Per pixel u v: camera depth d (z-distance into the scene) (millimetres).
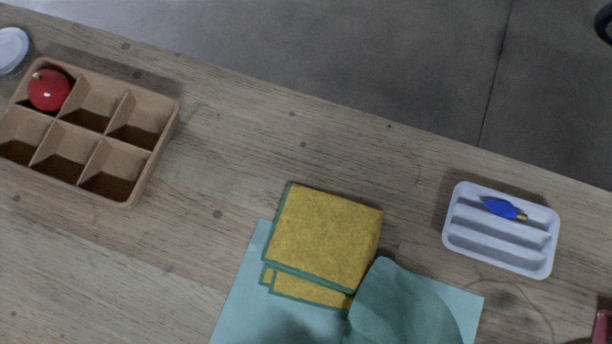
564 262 618
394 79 1703
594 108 1650
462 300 604
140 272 624
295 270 611
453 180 660
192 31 1790
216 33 1784
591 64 1713
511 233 631
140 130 693
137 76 727
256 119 698
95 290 617
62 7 1845
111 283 620
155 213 652
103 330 600
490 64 1717
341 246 621
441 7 1807
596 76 1696
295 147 681
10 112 672
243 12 1815
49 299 614
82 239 641
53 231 645
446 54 1734
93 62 737
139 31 1794
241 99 710
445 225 616
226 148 683
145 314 606
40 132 695
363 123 692
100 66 734
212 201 656
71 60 740
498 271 616
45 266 629
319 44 1759
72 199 661
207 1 1836
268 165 673
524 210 633
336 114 698
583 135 1615
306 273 610
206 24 1799
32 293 617
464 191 645
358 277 604
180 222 647
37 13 774
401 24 1783
